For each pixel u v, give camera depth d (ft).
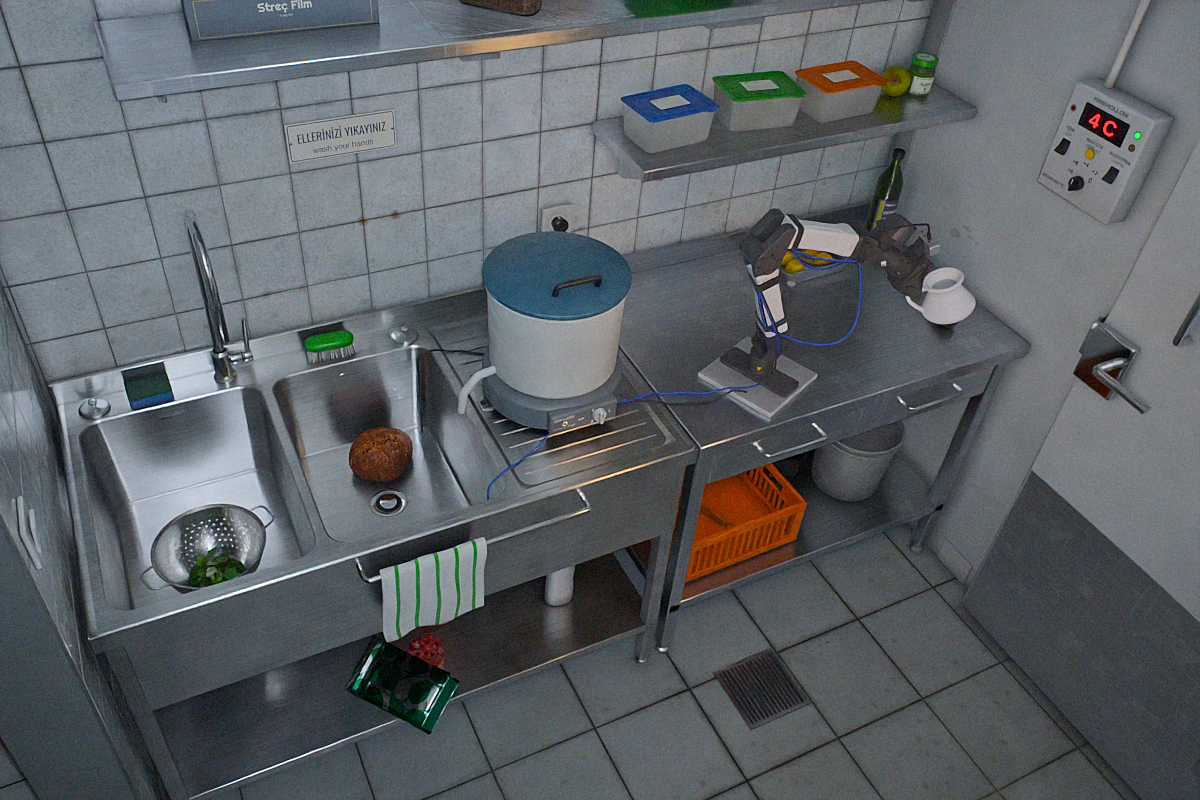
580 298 6.886
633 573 10.187
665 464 7.392
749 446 7.919
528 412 7.378
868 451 10.370
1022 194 8.425
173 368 7.612
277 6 5.860
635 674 9.290
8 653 4.943
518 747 8.665
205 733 7.882
